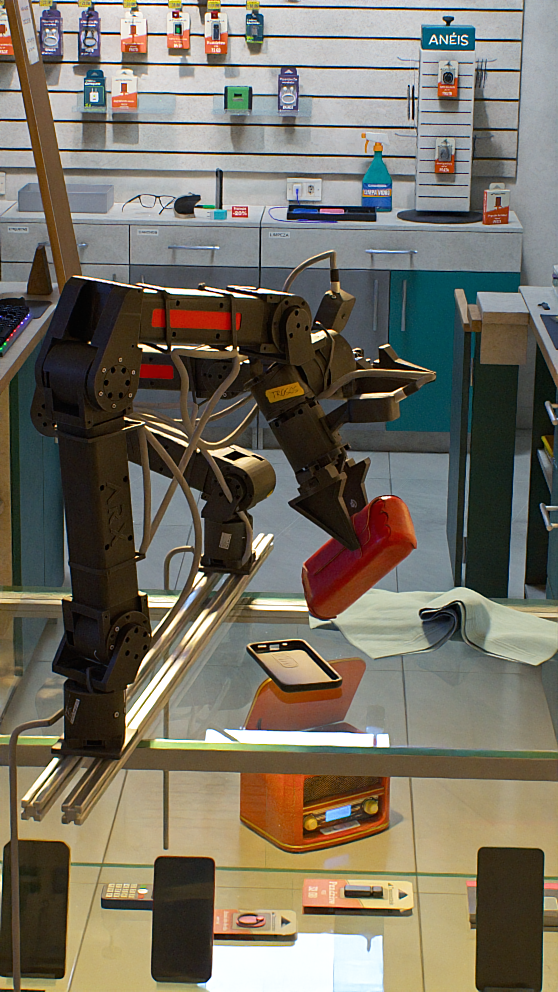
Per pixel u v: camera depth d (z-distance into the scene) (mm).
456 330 5551
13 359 4296
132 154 7320
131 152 7331
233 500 2590
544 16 7166
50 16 7138
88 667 2080
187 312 2026
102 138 7308
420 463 7051
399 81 7222
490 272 6994
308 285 7015
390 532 2128
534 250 7379
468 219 7023
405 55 7198
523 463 7075
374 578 2170
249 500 2591
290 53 7210
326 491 2136
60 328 1979
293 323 2121
